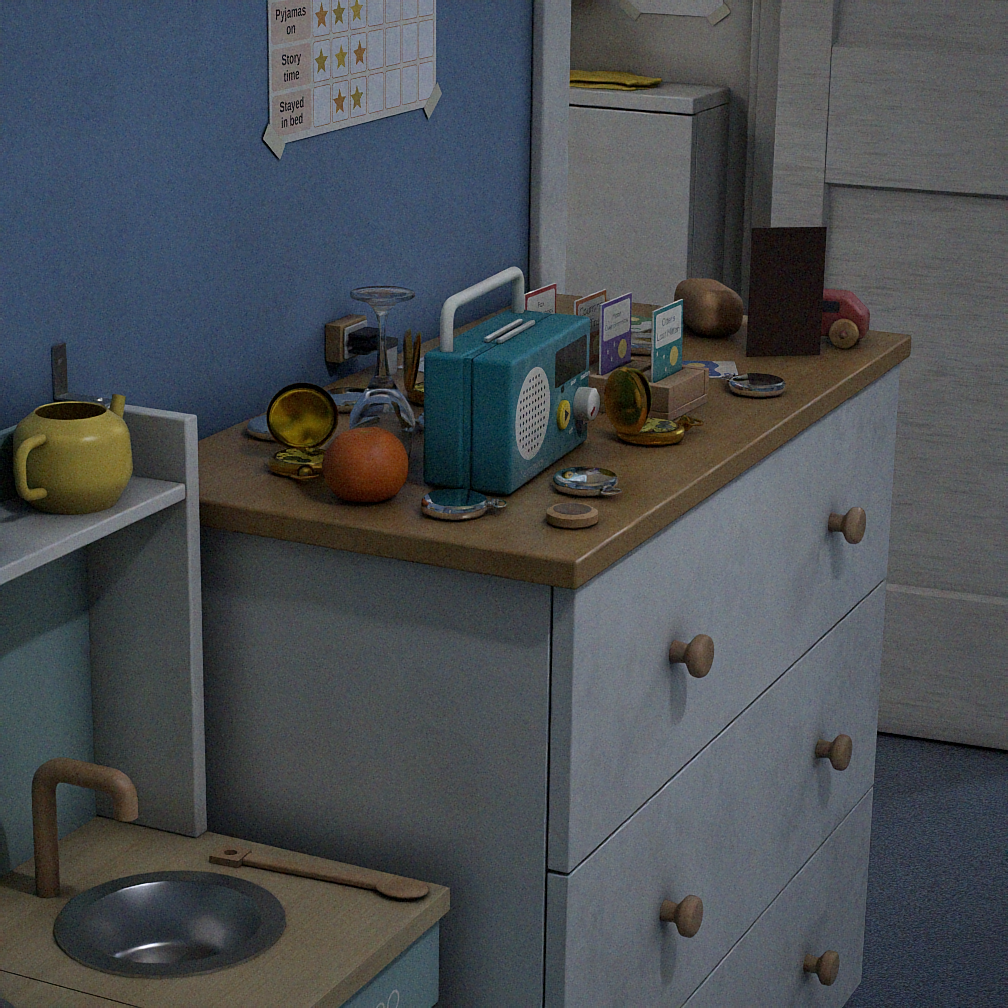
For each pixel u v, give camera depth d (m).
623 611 1.809
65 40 1.774
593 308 2.109
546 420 1.890
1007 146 3.159
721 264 3.541
